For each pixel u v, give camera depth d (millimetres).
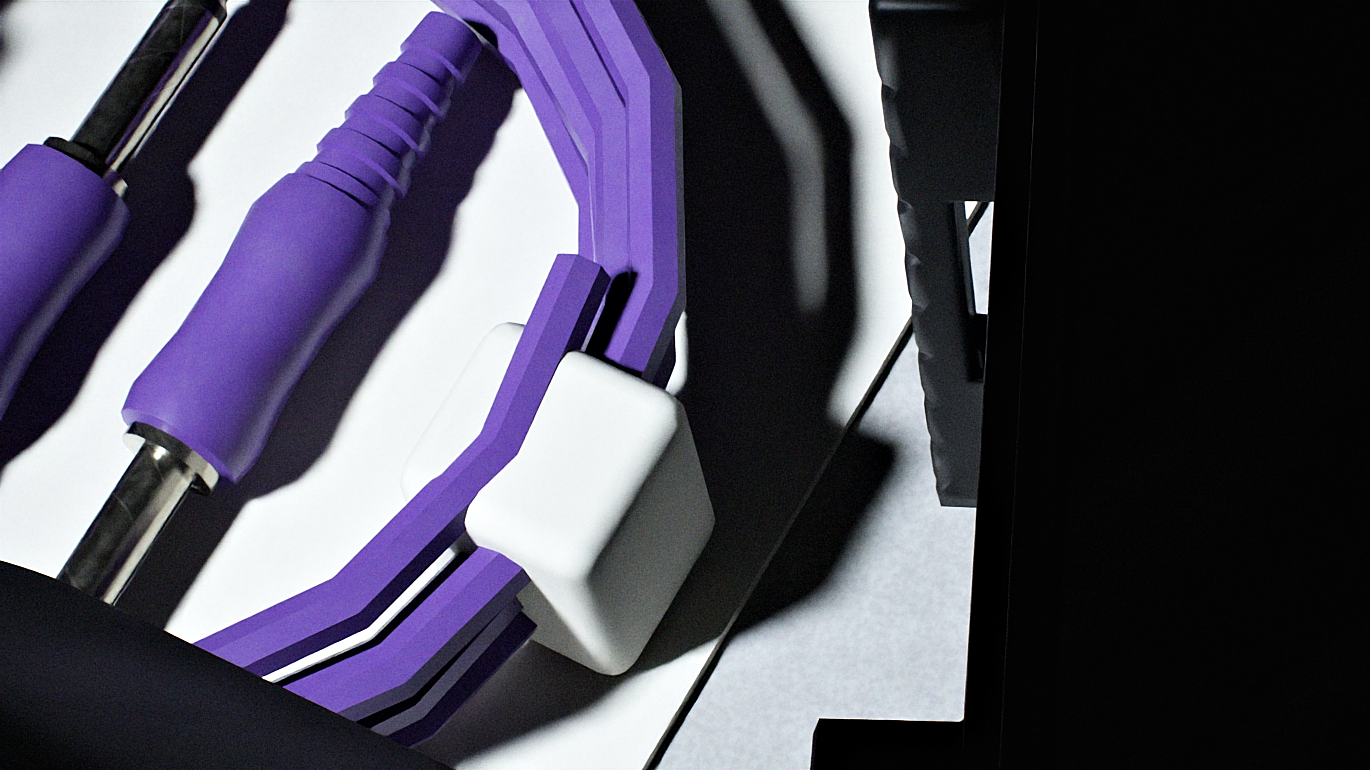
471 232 361
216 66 374
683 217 334
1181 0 197
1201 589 182
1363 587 181
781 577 343
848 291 354
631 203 333
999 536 207
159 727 154
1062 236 192
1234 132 193
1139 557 183
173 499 343
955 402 282
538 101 360
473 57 362
